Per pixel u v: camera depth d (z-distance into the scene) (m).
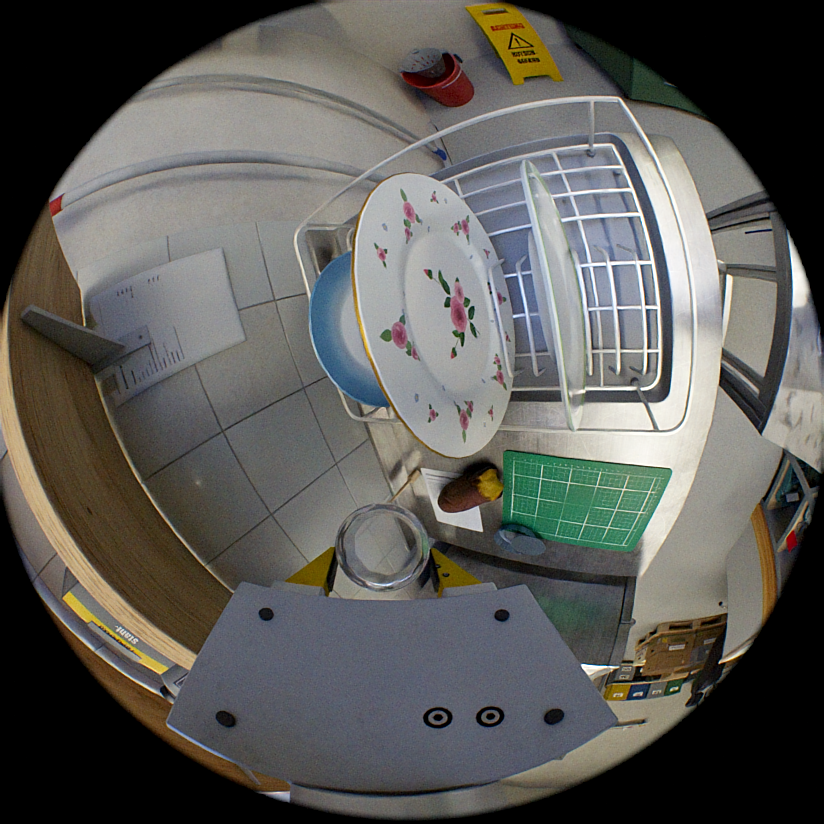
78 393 0.081
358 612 0.077
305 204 0.362
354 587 0.465
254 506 0.318
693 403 0.194
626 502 0.304
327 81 0.279
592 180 0.161
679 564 0.894
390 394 0.124
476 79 0.467
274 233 0.320
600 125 0.368
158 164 0.096
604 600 0.342
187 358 0.241
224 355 0.286
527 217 0.233
